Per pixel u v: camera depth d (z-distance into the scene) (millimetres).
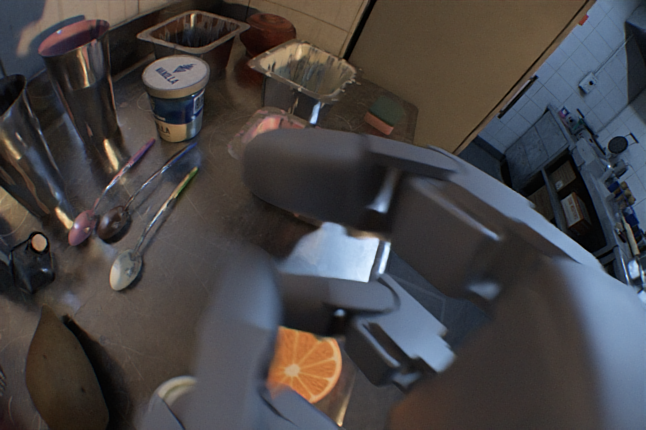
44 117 255
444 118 716
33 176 178
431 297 1478
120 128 333
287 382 216
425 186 60
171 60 302
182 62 307
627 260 996
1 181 139
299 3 548
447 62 588
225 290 56
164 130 336
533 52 477
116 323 221
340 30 587
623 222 1249
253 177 68
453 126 726
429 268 61
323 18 570
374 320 95
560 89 1866
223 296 54
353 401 1045
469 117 685
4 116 107
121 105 353
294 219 374
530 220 51
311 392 224
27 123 144
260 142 65
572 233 1574
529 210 56
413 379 89
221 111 426
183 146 364
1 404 89
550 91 1930
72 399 120
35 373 106
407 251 65
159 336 236
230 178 368
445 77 622
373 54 634
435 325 93
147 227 273
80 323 199
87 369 155
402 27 554
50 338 141
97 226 258
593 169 1410
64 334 158
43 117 253
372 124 549
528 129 2325
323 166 63
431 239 59
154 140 343
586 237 1691
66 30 182
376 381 89
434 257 59
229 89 461
